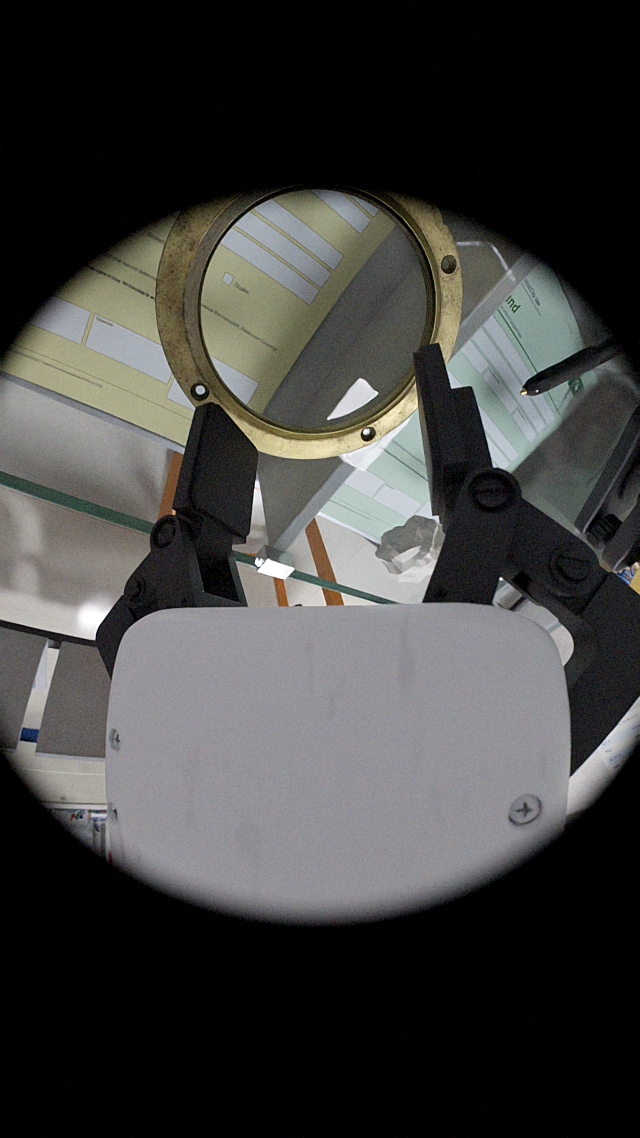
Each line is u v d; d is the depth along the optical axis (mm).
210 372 111
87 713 812
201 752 51
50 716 732
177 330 99
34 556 1113
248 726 50
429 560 184
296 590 1684
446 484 66
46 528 1040
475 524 57
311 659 52
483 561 54
